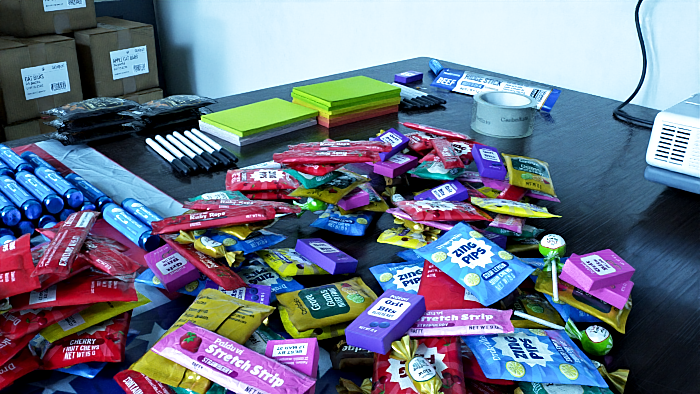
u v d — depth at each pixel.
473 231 0.567
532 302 0.554
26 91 1.799
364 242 0.670
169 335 0.381
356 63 1.735
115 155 0.879
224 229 0.582
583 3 1.235
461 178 0.769
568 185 0.821
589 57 1.256
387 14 1.607
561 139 0.985
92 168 0.833
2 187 0.689
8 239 0.614
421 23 1.537
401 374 0.406
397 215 0.623
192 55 2.346
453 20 1.467
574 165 0.886
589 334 0.500
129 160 0.863
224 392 0.373
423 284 0.538
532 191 0.760
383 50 1.650
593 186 0.820
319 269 0.591
